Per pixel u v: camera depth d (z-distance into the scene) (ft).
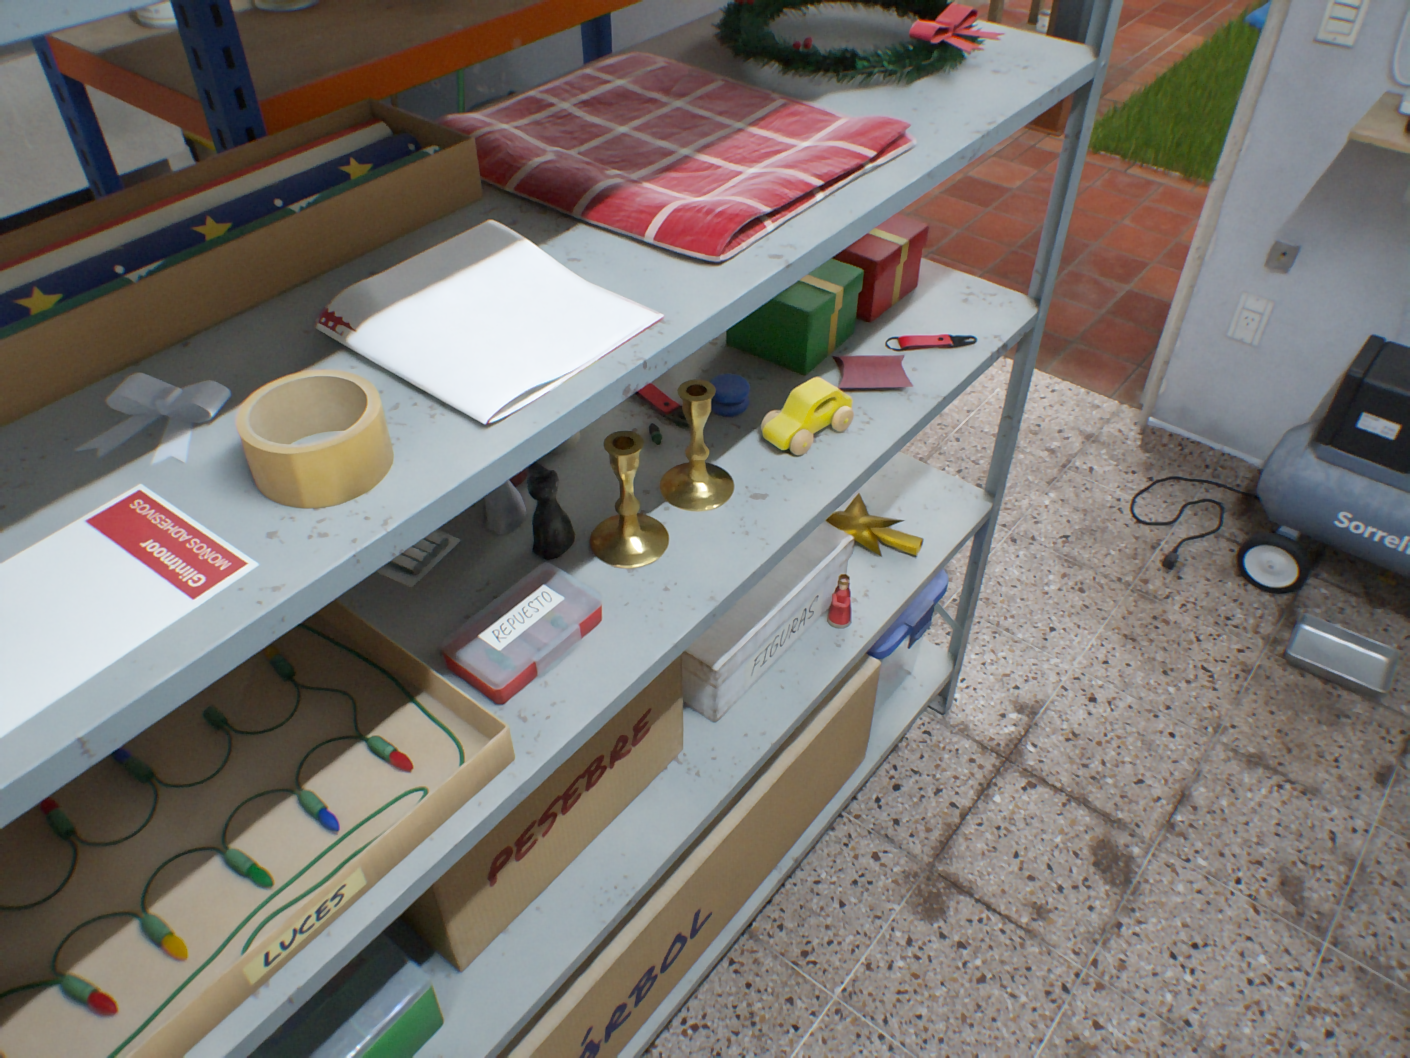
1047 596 8.107
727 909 5.581
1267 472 7.858
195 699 3.484
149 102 3.706
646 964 4.981
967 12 4.202
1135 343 10.606
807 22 4.737
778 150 3.691
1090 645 7.754
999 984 5.955
